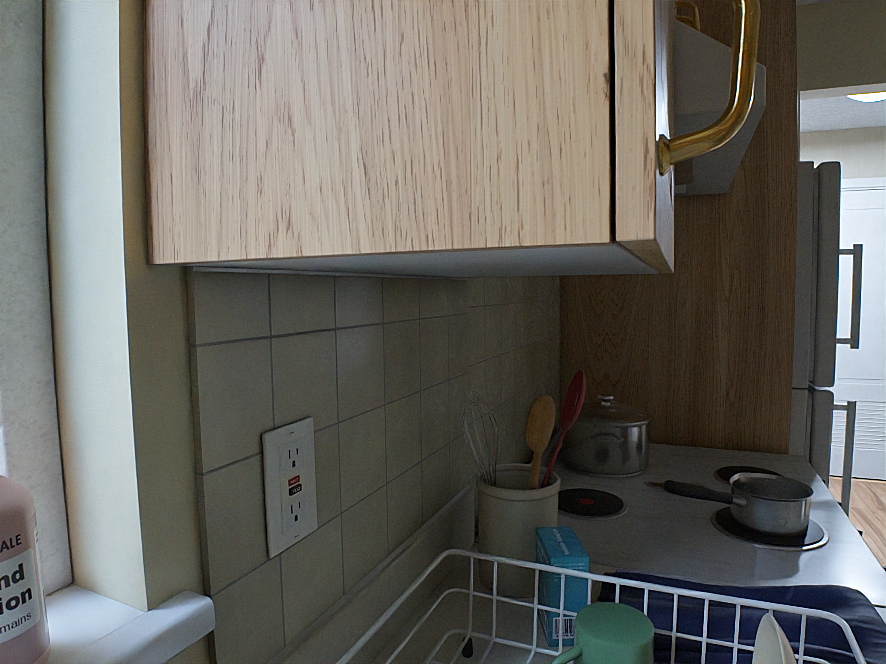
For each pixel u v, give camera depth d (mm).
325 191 312
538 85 259
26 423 382
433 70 280
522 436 1259
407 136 288
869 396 3623
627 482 1226
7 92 363
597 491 1154
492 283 1041
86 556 406
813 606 656
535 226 264
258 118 328
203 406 415
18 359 377
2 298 366
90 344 384
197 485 419
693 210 1463
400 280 704
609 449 1253
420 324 760
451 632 657
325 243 314
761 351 1419
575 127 253
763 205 1393
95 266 376
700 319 1476
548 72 256
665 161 264
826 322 1386
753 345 1426
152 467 385
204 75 344
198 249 355
